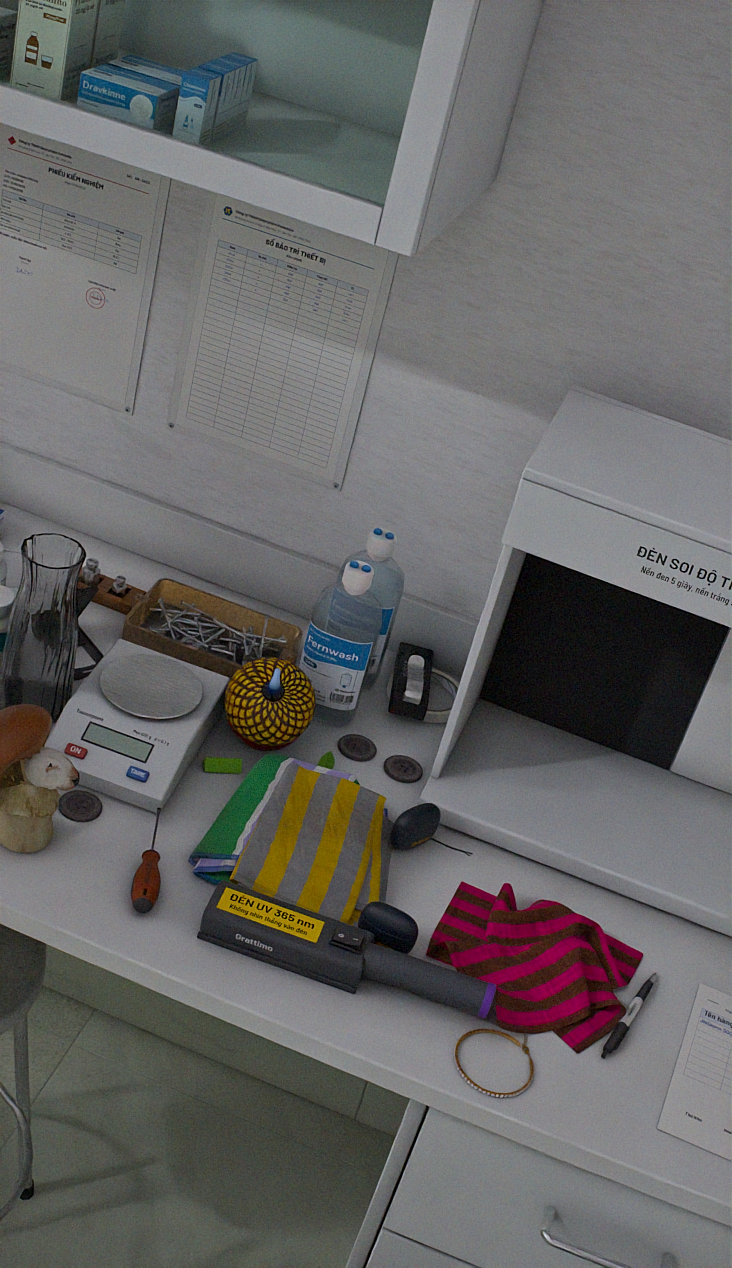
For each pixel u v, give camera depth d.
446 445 1.792
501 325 1.702
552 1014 1.467
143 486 1.951
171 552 1.963
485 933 1.545
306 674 1.743
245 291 1.776
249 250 1.750
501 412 1.751
